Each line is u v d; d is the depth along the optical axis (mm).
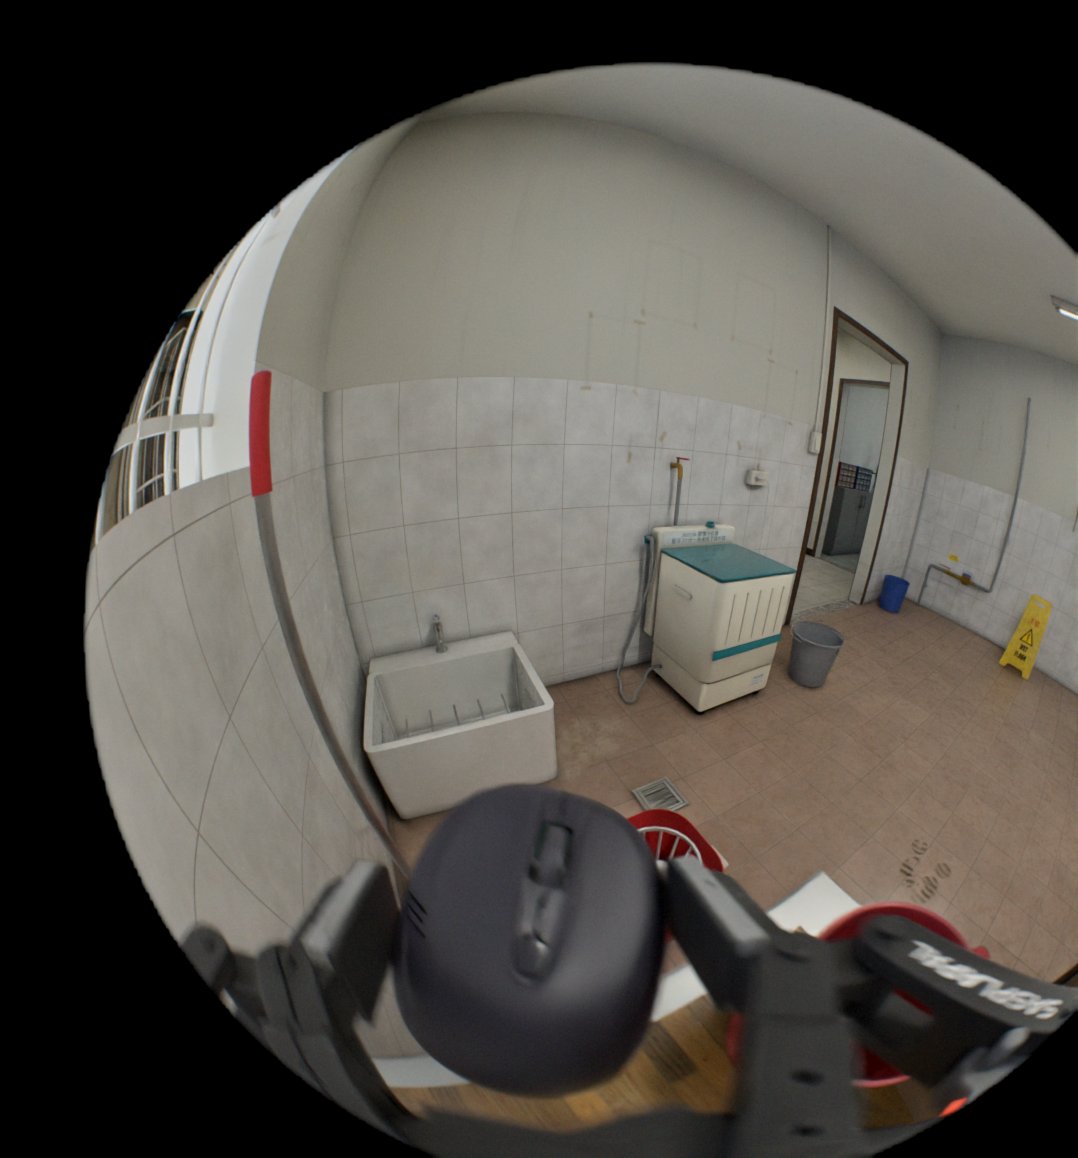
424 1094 65
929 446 2825
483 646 1445
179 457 275
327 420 863
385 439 1010
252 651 413
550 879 75
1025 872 847
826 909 197
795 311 1553
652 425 1504
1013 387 1943
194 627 247
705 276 1261
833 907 197
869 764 1458
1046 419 1783
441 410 1070
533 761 1223
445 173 540
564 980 57
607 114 530
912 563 3334
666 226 1060
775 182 1019
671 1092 96
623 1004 58
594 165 765
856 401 4047
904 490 2833
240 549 388
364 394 898
